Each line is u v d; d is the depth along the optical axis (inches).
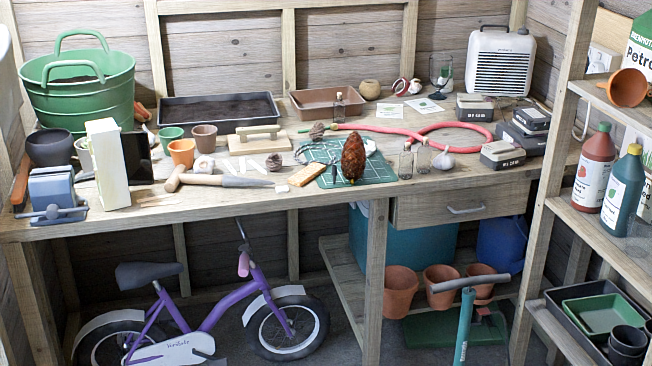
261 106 82.54
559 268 91.75
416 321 97.10
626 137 67.20
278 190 65.35
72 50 76.89
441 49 93.66
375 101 88.12
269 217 99.82
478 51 85.65
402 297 80.69
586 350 68.73
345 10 87.34
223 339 94.98
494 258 91.16
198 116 78.71
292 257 102.31
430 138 77.59
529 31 92.49
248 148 73.33
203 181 66.12
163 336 83.16
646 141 64.39
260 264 103.57
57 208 58.13
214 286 103.17
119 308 98.69
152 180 66.60
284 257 104.10
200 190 65.86
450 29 92.53
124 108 72.58
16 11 77.28
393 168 70.56
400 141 76.71
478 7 92.01
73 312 97.31
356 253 94.26
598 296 74.14
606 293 77.07
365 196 66.96
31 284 63.38
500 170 70.37
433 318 97.73
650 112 56.41
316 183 67.39
